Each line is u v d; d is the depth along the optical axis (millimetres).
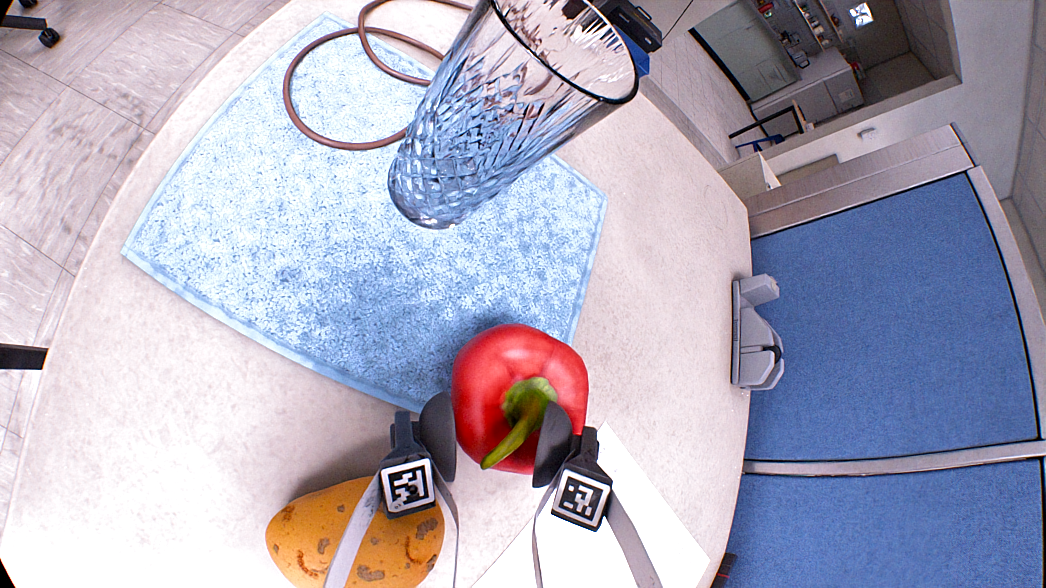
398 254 212
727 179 990
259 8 739
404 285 211
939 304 270
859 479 290
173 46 546
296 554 105
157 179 125
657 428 324
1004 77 628
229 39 678
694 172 482
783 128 3653
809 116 3320
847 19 2339
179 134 134
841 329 398
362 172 207
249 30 721
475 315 235
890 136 1556
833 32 2601
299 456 157
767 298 460
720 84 3192
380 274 204
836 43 2707
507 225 265
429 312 217
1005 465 125
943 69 1541
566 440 140
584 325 294
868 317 365
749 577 338
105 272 99
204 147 144
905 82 2230
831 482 321
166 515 95
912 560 172
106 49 375
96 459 75
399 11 246
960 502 156
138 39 451
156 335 118
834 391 374
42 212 290
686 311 389
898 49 2219
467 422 158
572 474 118
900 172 357
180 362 126
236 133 158
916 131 1385
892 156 373
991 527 110
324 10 203
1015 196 1059
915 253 319
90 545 54
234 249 153
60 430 62
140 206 117
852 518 271
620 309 323
